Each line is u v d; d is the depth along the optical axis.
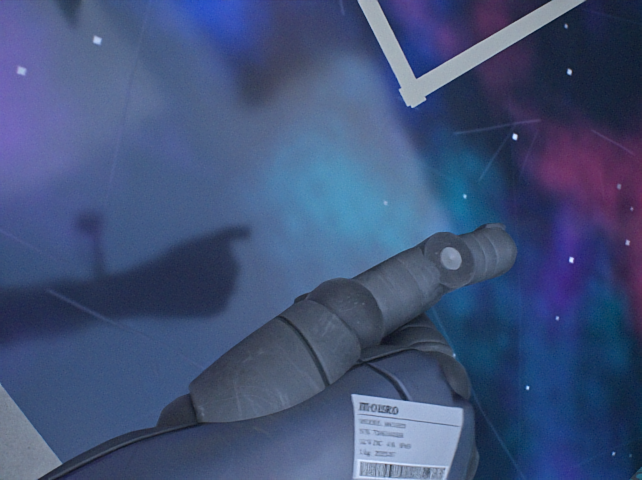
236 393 0.102
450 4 0.397
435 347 0.129
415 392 0.110
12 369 0.304
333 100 0.367
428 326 0.141
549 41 0.430
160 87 0.328
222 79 0.341
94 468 0.089
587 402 0.455
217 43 0.339
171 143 0.331
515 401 0.428
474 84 0.406
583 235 0.448
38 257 0.307
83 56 0.313
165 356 0.333
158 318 0.331
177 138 0.332
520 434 0.431
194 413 0.104
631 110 0.463
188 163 0.335
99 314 0.320
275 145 0.354
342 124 0.370
